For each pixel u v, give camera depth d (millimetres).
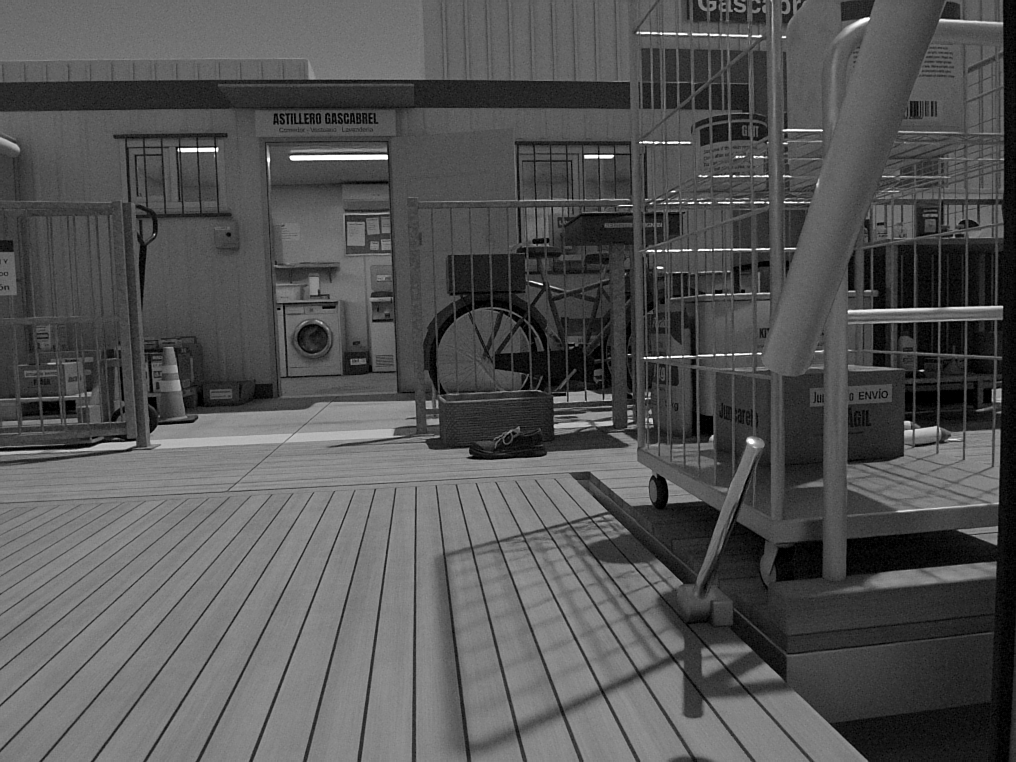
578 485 2290
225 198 5546
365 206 8568
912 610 1172
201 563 1618
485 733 905
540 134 5803
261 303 5634
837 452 1181
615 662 1086
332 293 8732
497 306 3808
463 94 5699
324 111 5574
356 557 1636
